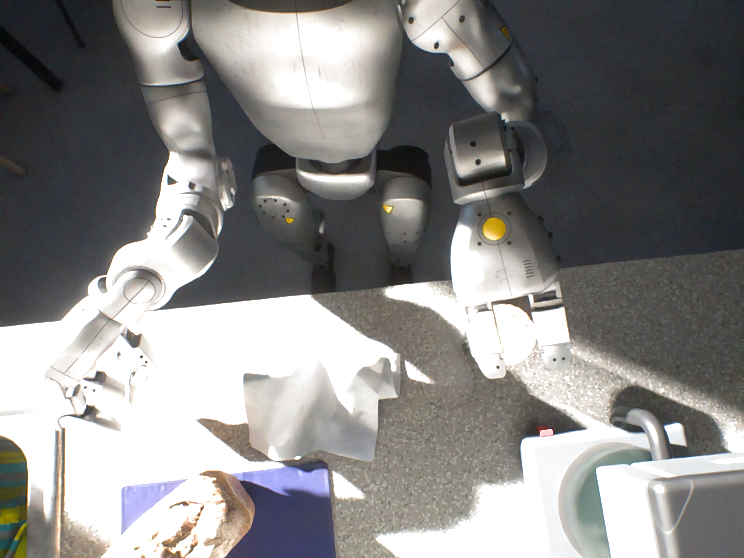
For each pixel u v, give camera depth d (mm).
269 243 1587
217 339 615
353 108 569
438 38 484
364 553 565
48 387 464
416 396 596
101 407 603
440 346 606
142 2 467
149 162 1651
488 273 412
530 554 560
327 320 616
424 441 586
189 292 1564
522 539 563
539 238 402
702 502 269
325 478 578
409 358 604
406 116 1657
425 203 878
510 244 404
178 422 598
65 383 464
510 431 585
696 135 1617
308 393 587
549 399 591
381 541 566
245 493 556
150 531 483
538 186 1599
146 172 1645
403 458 583
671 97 1644
